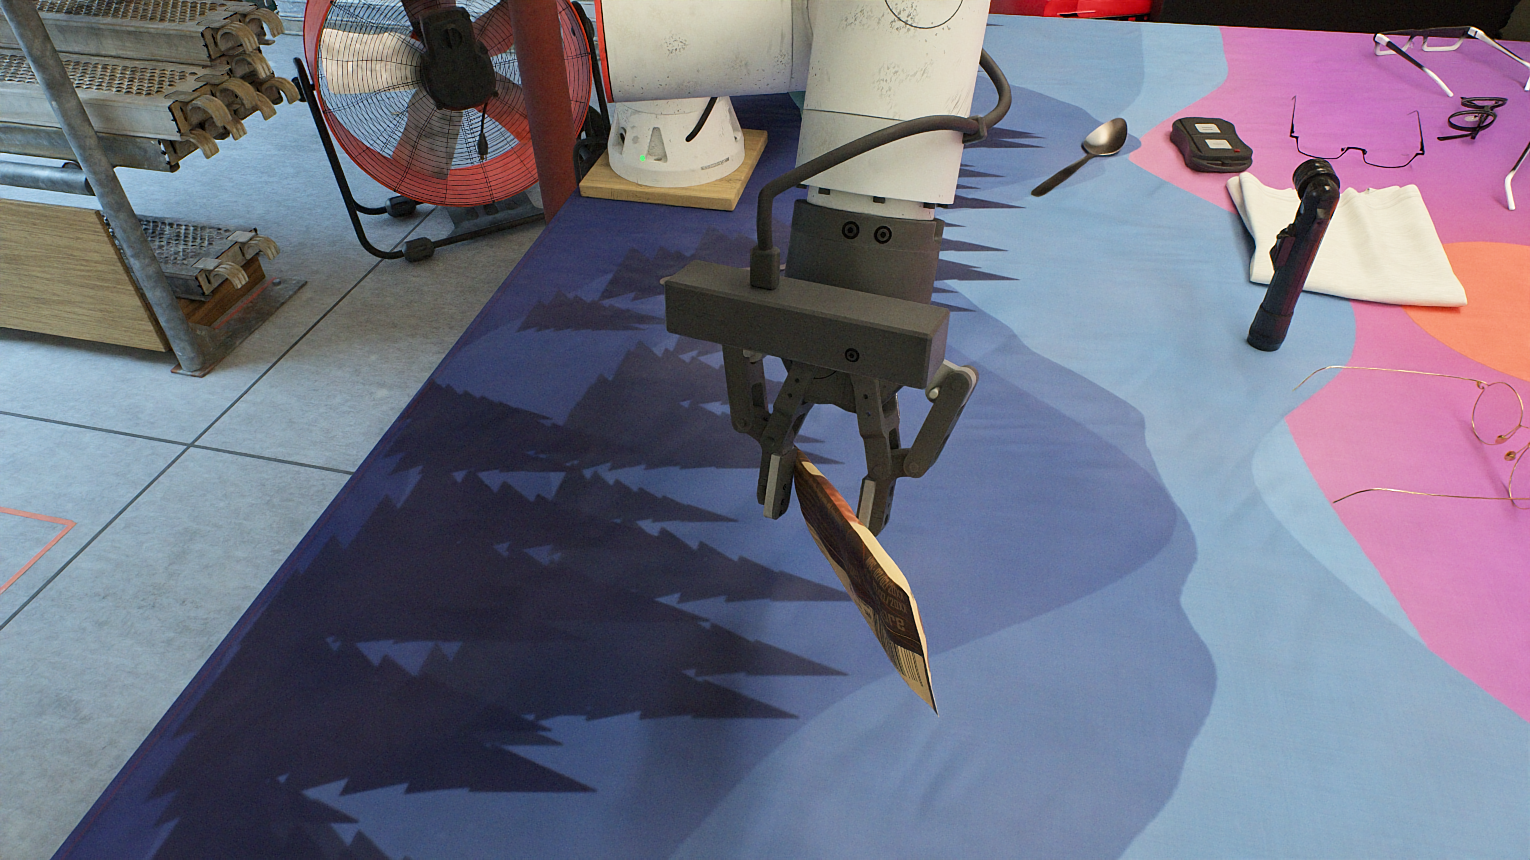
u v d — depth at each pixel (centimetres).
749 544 66.2
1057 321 85.6
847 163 44.5
